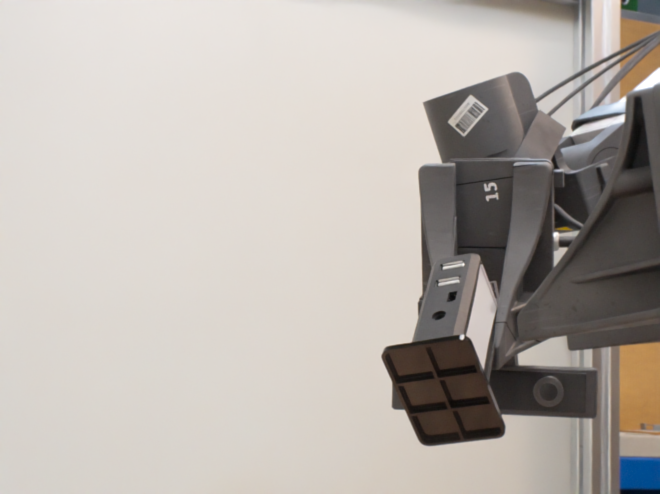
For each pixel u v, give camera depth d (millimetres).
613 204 509
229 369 1160
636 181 494
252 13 1214
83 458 1094
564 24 1367
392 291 1240
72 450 1091
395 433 1222
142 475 1114
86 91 1136
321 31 1242
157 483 1118
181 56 1178
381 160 1253
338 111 1239
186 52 1180
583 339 589
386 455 1215
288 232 1201
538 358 1301
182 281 1151
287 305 1191
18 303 1087
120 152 1142
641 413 2066
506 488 1266
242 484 1151
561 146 822
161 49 1170
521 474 1275
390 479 1214
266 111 1207
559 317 516
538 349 1302
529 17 1349
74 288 1109
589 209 747
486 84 725
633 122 495
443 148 743
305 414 1185
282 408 1177
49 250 1104
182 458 1131
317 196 1219
